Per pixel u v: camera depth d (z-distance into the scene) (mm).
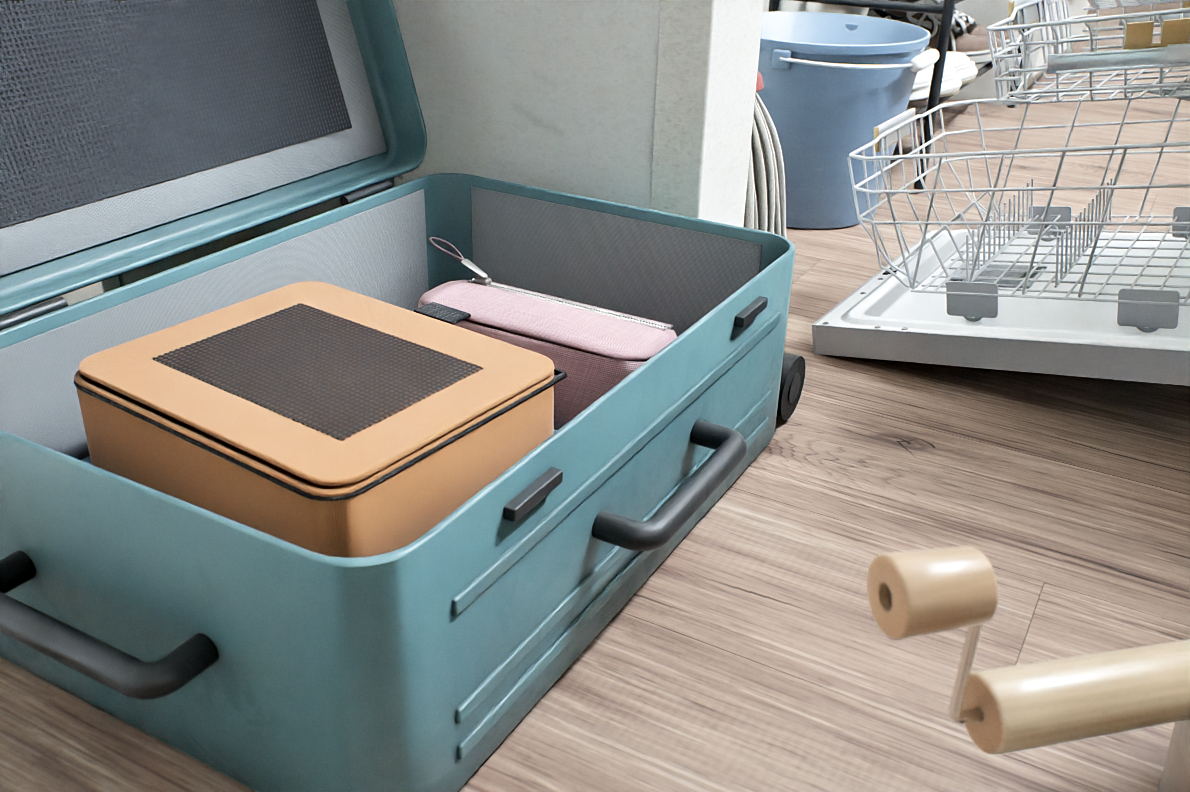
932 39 2017
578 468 639
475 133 1131
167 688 546
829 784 635
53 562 616
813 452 976
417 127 1065
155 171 856
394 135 1081
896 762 651
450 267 1101
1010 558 840
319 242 940
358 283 997
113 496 561
